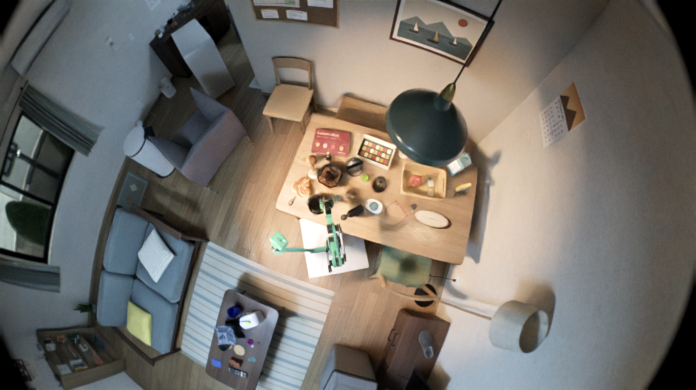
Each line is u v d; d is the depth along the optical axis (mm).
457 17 1075
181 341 1861
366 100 2276
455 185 1653
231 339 1403
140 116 2501
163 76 2650
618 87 437
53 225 1265
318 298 2070
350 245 1695
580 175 755
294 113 2119
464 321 1445
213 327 1940
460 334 1409
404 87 1915
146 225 1807
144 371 1649
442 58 1460
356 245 1695
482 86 1528
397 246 1530
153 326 1536
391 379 1472
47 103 858
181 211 2293
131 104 2253
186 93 2774
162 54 2305
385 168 1670
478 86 1548
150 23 1922
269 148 2505
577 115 794
